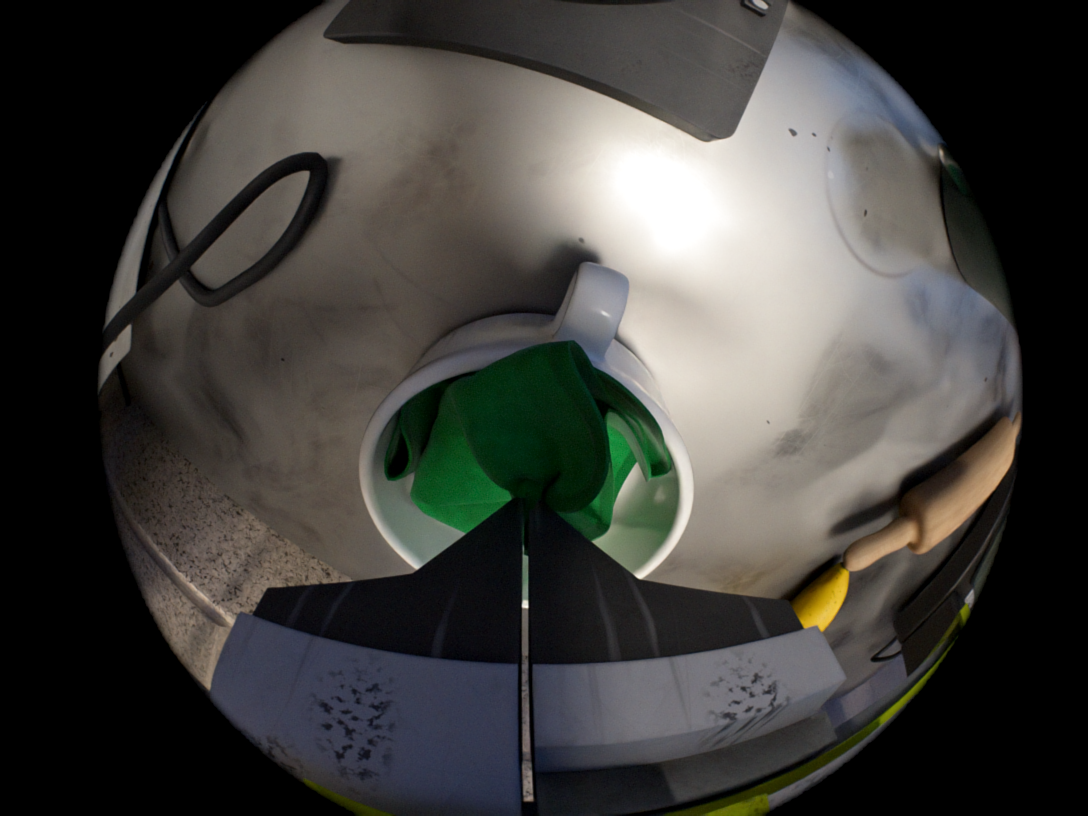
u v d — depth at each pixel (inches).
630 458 6.45
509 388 3.63
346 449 6.86
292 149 4.40
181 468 7.51
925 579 9.54
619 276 4.19
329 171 4.64
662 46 3.37
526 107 4.34
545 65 3.66
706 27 3.15
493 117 4.40
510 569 2.53
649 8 3.08
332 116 4.22
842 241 4.91
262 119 4.02
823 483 7.04
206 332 5.77
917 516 6.33
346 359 6.03
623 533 6.58
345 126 4.33
